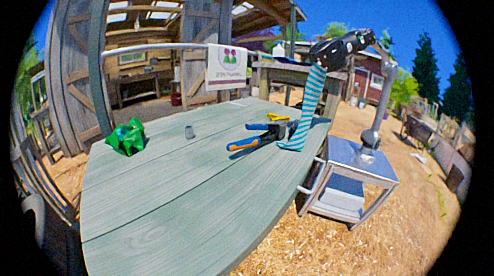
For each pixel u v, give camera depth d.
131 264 0.077
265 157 0.346
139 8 1.224
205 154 0.346
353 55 3.718
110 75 2.486
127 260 0.079
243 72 1.249
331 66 0.276
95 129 1.012
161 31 3.169
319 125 0.565
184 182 0.252
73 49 0.420
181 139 0.408
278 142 0.398
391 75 0.287
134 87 3.351
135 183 0.222
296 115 0.673
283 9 2.873
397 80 6.927
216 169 0.297
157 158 0.312
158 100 3.401
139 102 3.315
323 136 0.465
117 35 2.113
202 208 0.202
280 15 3.154
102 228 0.102
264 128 0.352
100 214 0.123
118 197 0.176
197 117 0.589
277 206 0.212
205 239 0.151
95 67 0.359
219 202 0.217
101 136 1.118
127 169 0.254
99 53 0.355
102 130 0.500
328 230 0.566
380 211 0.548
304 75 0.819
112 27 1.818
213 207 0.206
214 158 0.333
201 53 1.877
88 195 0.142
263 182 0.266
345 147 0.581
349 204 0.527
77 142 0.853
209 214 0.193
